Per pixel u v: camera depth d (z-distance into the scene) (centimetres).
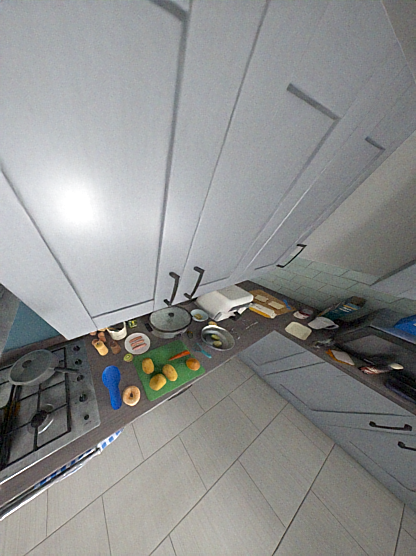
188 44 13.2
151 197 22.8
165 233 28.2
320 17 15.8
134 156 18.1
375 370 71.5
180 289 48.7
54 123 13.7
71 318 34.6
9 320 28.1
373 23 18.2
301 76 19.0
